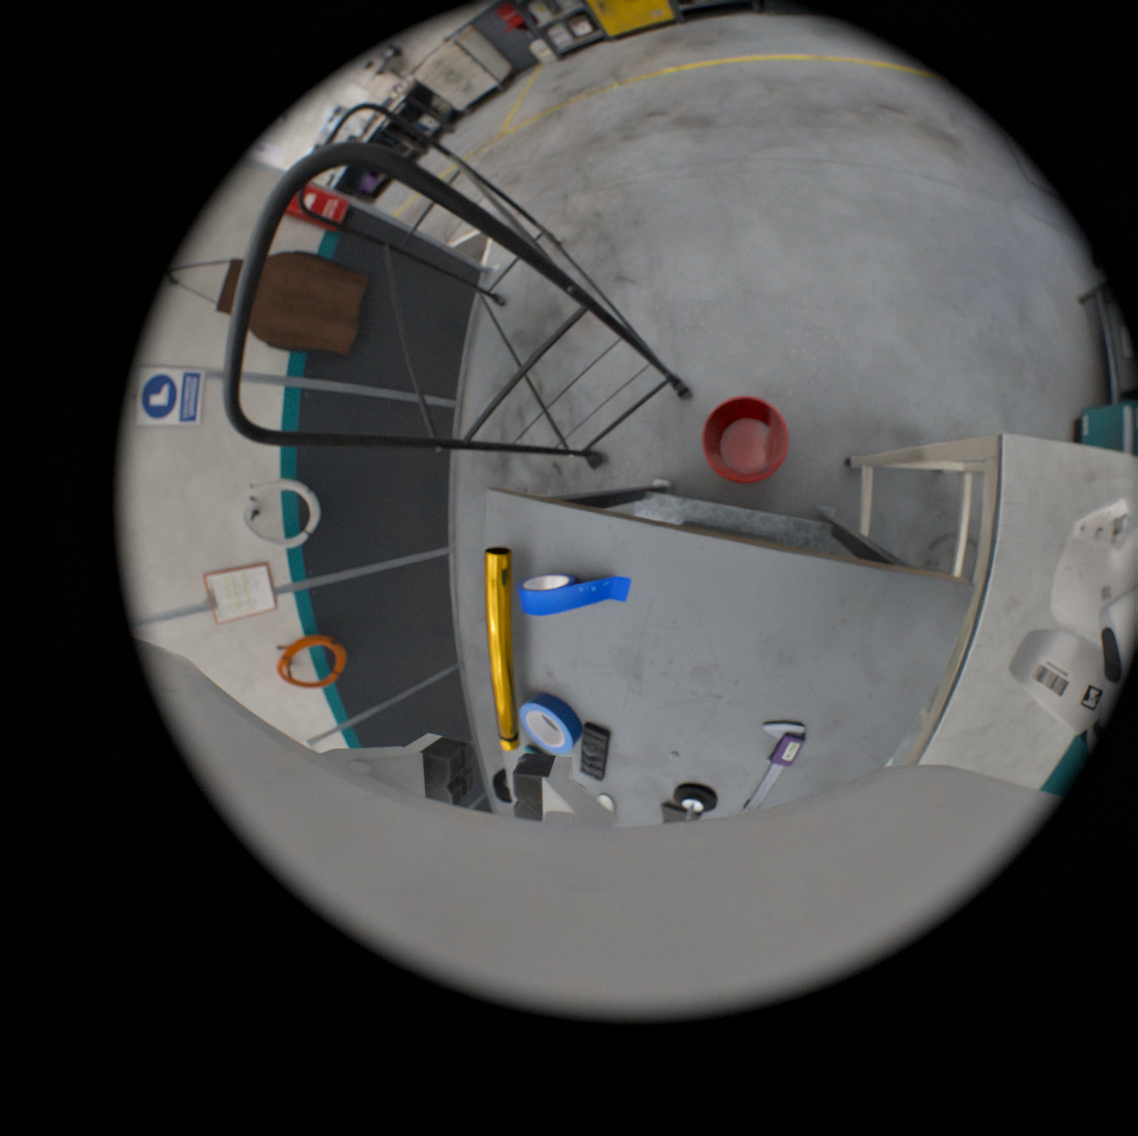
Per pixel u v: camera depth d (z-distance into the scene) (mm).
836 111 677
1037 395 589
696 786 389
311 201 522
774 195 941
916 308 796
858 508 986
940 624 254
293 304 659
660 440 1269
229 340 155
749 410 1016
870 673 291
